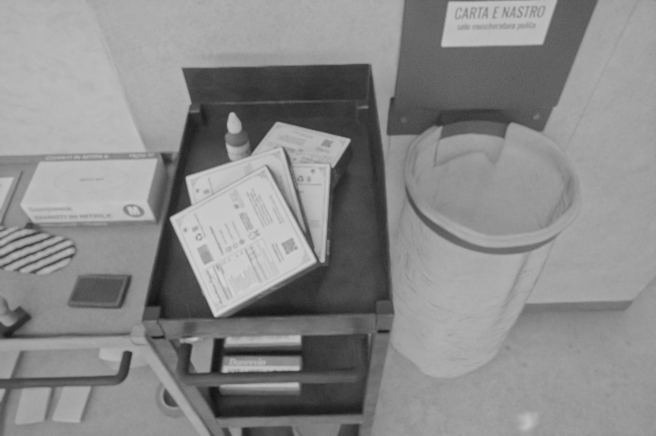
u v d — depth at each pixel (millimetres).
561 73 900
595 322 1642
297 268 560
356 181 775
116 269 858
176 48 872
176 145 1049
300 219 607
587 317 1653
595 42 884
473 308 1632
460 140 1058
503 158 1103
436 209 1236
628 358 1566
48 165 920
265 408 929
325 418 894
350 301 647
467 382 1524
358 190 763
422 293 1556
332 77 803
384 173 650
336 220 728
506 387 1513
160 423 1283
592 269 1472
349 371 613
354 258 687
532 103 946
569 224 1298
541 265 1448
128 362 783
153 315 598
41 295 828
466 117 975
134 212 886
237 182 588
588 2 805
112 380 763
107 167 915
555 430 1436
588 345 1593
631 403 1481
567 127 1037
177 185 748
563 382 1521
